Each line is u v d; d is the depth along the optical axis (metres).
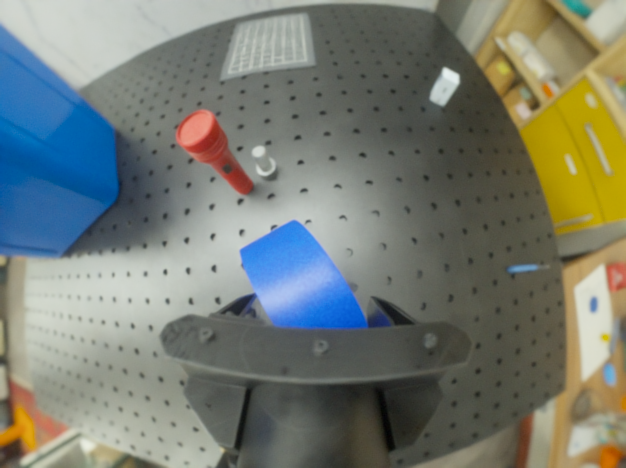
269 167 0.316
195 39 0.467
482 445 0.751
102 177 0.304
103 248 0.329
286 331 0.067
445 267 0.311
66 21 0.263
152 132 0.384
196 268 0.315
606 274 0.307
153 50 0.480
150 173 0.364
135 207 0.345
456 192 0.325
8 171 0.128
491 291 0.284
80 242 0.336
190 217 0.334
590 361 0.258
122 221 0.340
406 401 0.066
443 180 0.330
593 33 0.232
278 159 0.349
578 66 0.414
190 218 0.333
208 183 0.346
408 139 0.350
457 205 0.330
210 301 0.303
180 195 0.344
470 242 0.305
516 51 0.568
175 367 0.277
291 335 0.066
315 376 0.052
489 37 0.625
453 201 0.322
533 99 0.635
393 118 0.360
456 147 0.344
